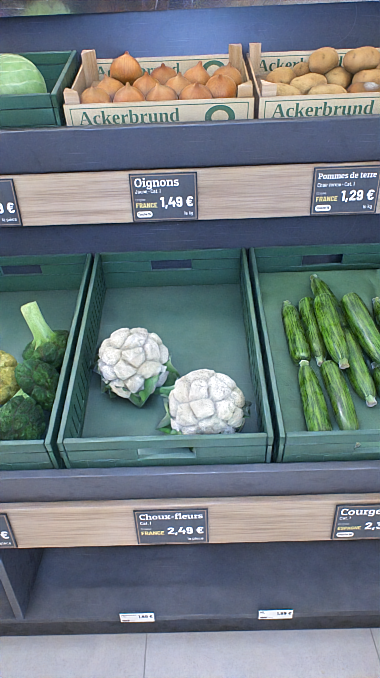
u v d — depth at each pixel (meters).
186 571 1.379
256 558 1.404
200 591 1.329
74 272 1.378
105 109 1.058
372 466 0.962
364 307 1.148
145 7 1.198
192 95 1.053
